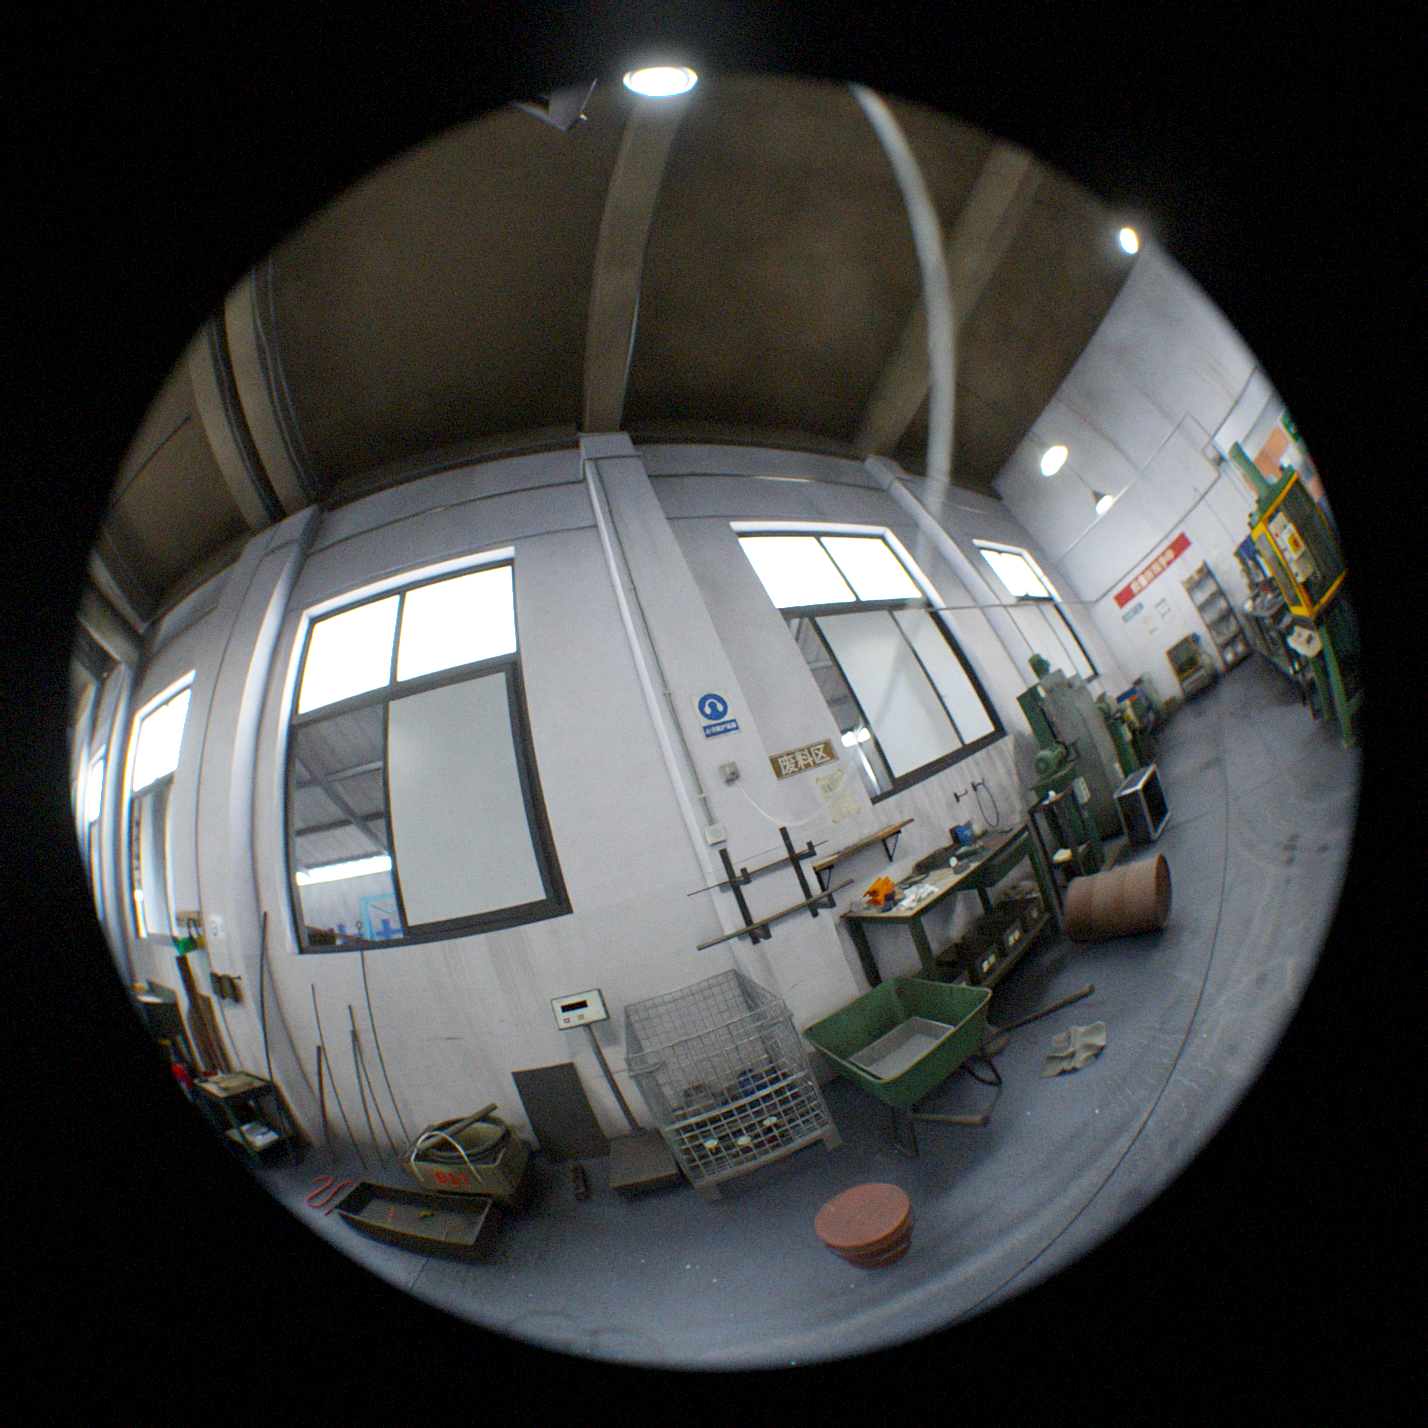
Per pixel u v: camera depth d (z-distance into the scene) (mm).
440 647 2355
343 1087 801
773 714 2524
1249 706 1288
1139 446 2832
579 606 2561
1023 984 1342
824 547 3701
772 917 1699
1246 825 645
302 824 2498
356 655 2149
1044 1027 927
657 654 2230
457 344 2044
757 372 3580
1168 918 826
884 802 2427
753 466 3950
